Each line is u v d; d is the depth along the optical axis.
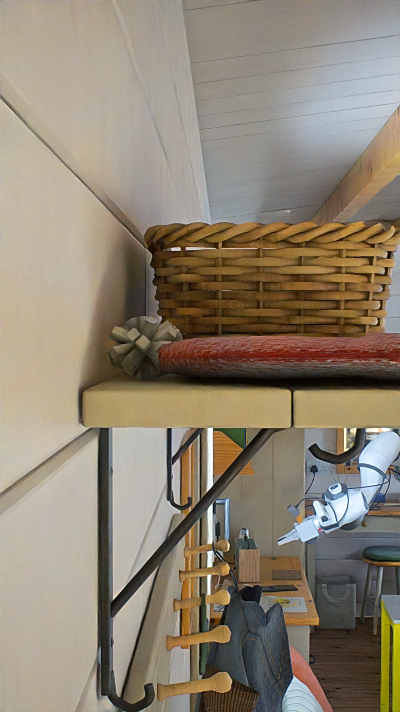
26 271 0.411
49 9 0.459
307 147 3.601
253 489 4.973
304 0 1.927
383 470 3.902
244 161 3.725
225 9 1.919
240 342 0.598
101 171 0.653
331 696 5.356
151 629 0.943
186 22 1.969
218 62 2.298
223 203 4.886
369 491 3.895
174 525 1.448
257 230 0.774
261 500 4.973
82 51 0.565
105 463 0.636
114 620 0.749
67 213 0.517
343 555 6.856
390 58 2.468
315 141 3.498
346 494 3.746
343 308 0.787
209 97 2.633
